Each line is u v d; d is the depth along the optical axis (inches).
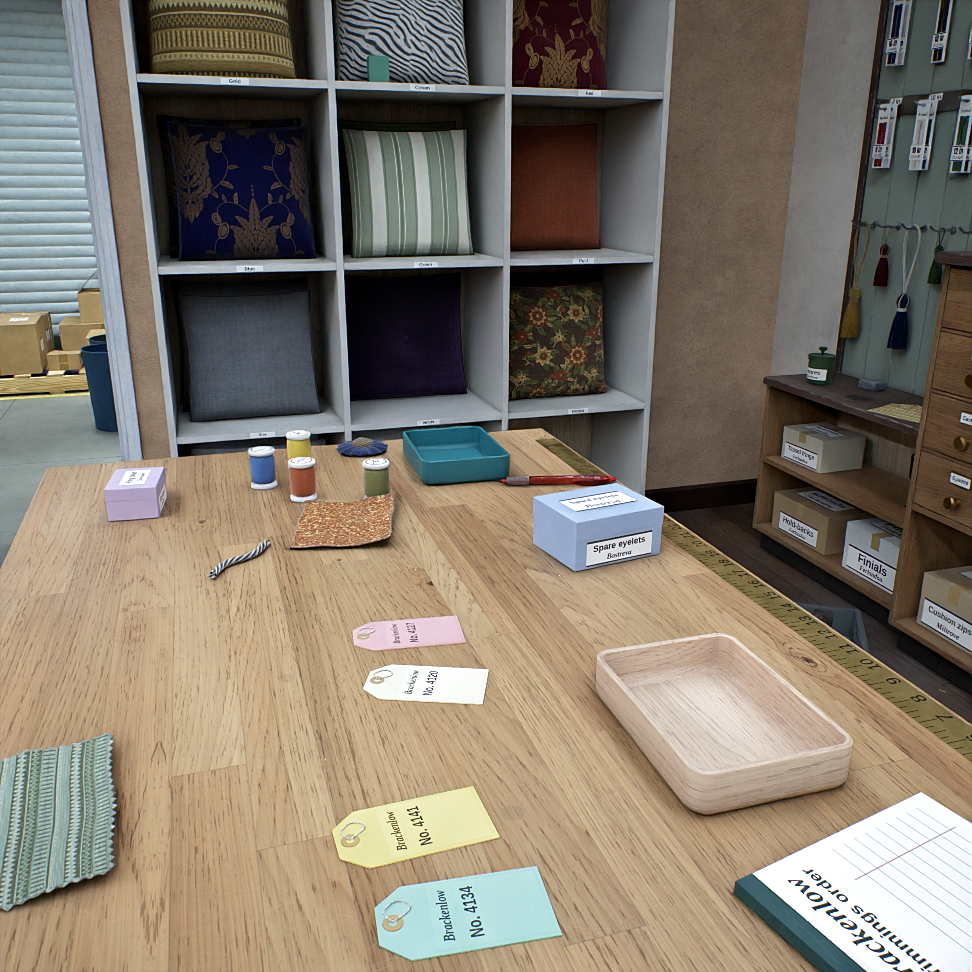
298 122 107.58
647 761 22.80
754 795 20.91
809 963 16.94
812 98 126.10
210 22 93.16
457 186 106.92
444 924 17.73
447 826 20.41
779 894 18.15
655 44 105.80
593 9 110.81
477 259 104.89
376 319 114.14
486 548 35.95
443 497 41.71
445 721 24.45
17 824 20.38
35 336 216.39
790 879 18.53
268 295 107.32
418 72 101.05
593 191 117.95
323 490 42.59
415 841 19.95
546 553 35.49
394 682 26.27
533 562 34.65
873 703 25.37
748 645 28.51
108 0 100.34
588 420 133.14
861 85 116.94
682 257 130.73
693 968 16.82
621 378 122.57
